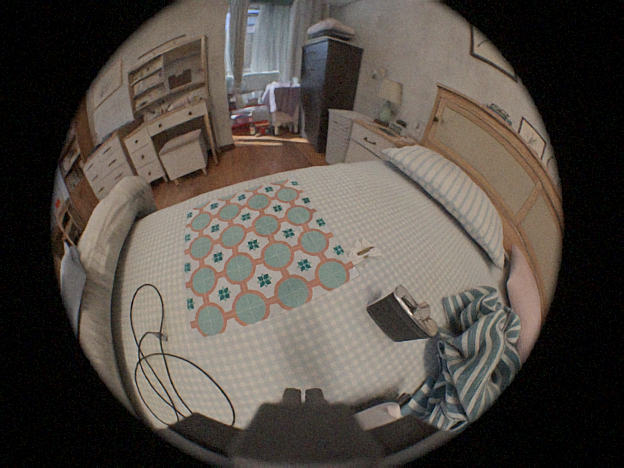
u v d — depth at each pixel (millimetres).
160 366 111
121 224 221
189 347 161
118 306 142
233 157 1609
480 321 107
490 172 393
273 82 1574
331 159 1655
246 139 1984
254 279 260
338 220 365
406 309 149
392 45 597
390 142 823
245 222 337
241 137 2048
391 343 195
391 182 499
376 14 402
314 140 1674
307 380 159
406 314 148
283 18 1087
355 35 791
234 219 344
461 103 383
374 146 959
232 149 1758
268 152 1696
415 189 493
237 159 1576
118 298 154
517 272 166
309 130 1702
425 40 328
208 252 283
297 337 205
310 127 1656
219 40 651
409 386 130
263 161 1550
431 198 476
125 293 172
